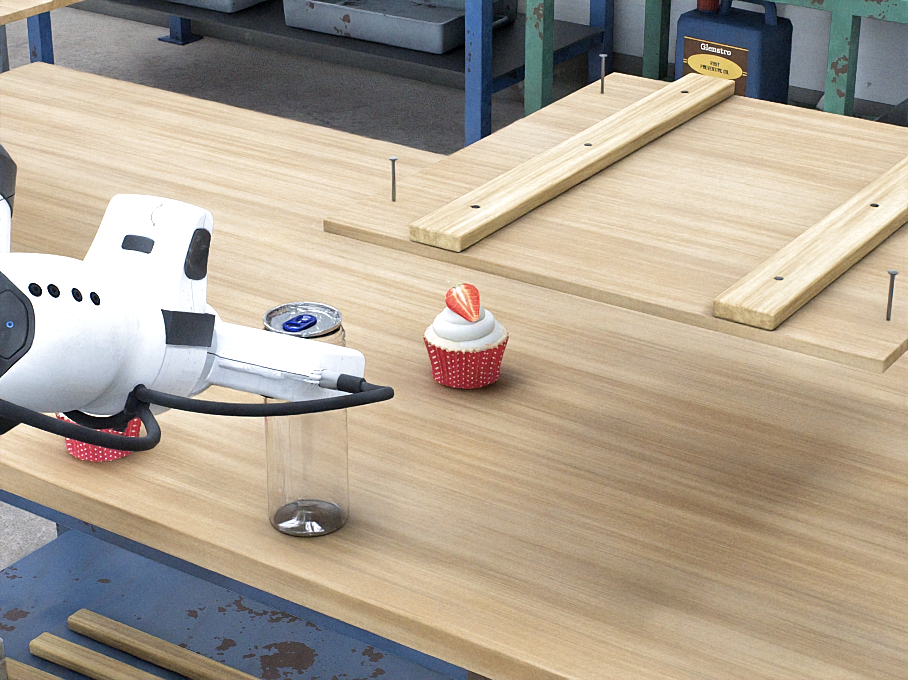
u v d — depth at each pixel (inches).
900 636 51.41
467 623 51.91
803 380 65.00
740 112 61.45
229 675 89.58
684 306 48.10
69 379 42.63
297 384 47.42
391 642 54.94
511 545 55.49
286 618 95.13
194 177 82.09
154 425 42.44
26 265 42.06
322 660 91.93
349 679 90.56
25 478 59.42
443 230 51.25
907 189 54.04
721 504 57.60
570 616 52.23
